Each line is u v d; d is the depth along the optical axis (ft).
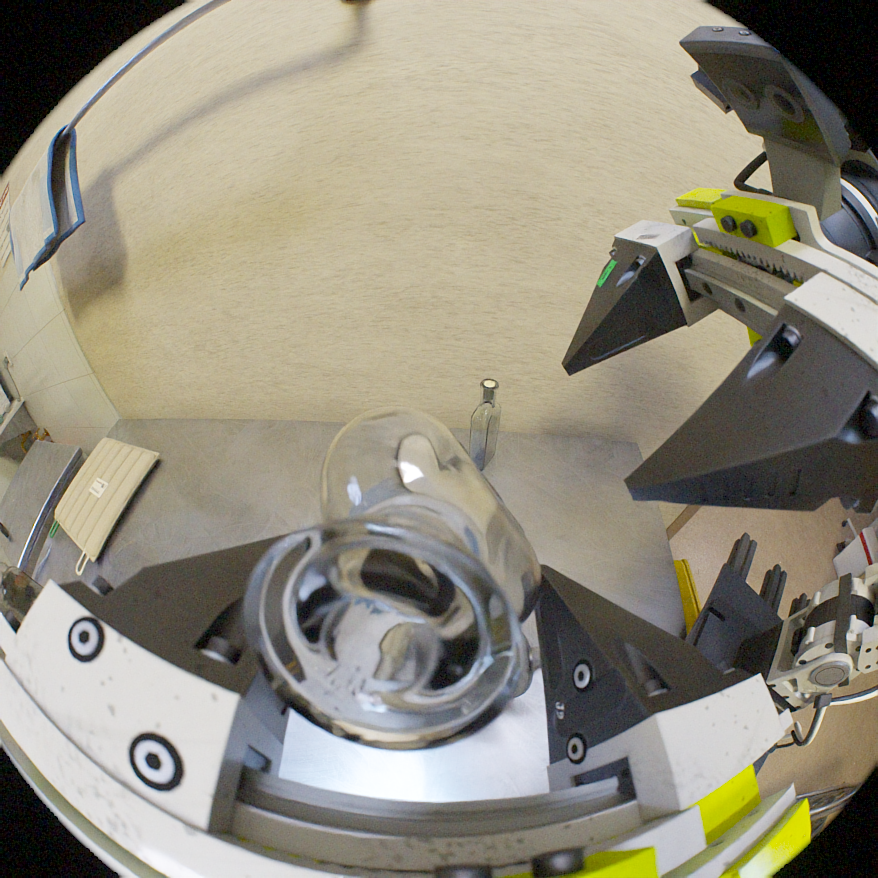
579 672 0.197
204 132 0.577
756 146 0.385
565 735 0.183
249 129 0.632
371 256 1.111
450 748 0.764
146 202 0.751
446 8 0.271
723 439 0.178
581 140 0.675
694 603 1.706
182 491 1.409
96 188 0.533
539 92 0.555
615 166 0.720
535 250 1.038
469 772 0.705
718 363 1.227
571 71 0.455
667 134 0.547
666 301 0.344
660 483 0.222
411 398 1.654
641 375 1.379
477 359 1.445
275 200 0.903
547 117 0.631
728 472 0.172
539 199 0.883
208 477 1.474
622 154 0.675
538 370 1.450
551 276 1.108
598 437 1.718
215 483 1.449
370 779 0.678
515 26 0.325
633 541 1.237
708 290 0.285
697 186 0.666
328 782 0.653
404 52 0.452
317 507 1.369
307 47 0.373
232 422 1.758
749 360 0.167
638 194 0.779
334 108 0.628
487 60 0.473
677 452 0.216
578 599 0.261
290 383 1.632
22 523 1.031
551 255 1.043
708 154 0.538
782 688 0.417
